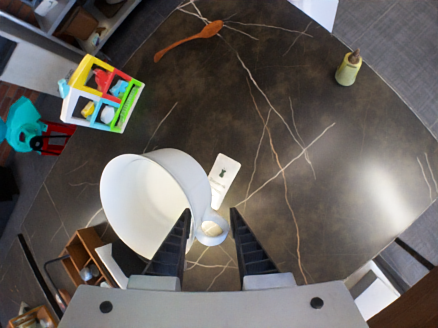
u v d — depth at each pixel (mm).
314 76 431
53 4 1026
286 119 448
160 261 143
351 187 405
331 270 411
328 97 422
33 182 1858
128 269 484
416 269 915
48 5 1016
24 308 766
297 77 442
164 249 150
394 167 378
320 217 423
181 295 96
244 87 476
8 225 2061
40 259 706
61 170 658
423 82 925
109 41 1577
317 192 426
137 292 96
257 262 132
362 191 398
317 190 426
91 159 611
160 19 1429
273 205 452
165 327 80
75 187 633
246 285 112
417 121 363
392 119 380
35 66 1188
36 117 1228
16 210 1984
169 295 96
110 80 455
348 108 409
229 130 485
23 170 1931
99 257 545
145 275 122
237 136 479
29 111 1169
